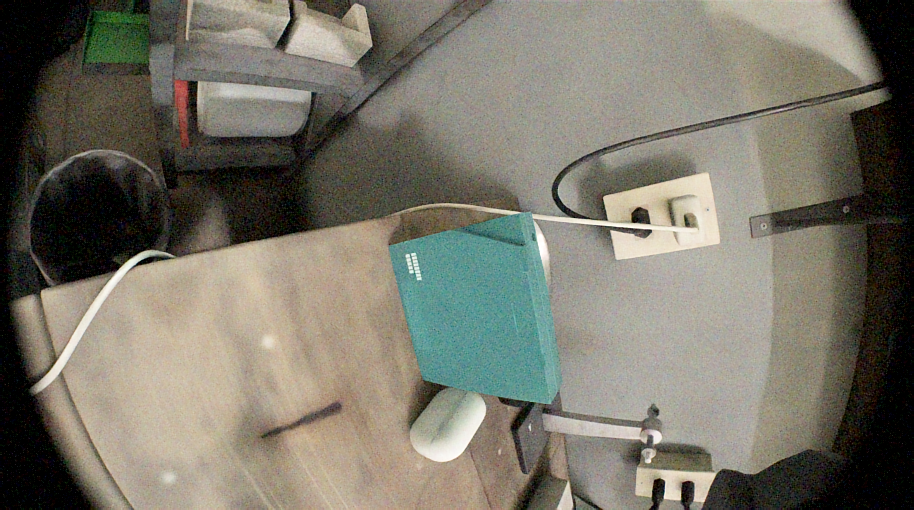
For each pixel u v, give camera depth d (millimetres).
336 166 665
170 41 199
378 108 532
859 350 133
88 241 337
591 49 285
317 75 434
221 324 104
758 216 210
